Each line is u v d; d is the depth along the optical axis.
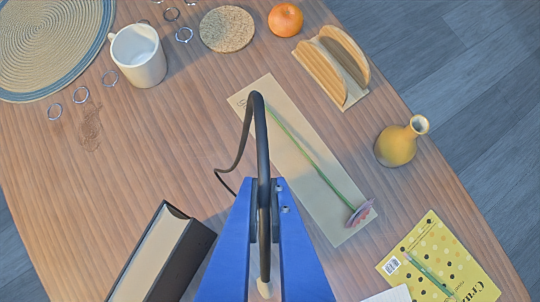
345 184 0.646
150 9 0.725
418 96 1.517
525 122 1.510
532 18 1.671
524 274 1.335
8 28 0.701
